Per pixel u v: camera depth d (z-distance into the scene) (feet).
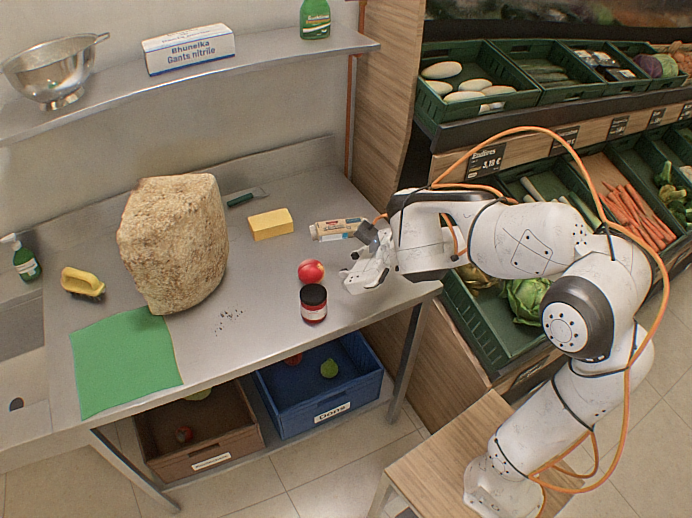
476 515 2.939
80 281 3.616
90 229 4.110
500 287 4.730
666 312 7.301
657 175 6.248
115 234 4.254
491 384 4.214
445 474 3.204
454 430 3.483
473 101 3.685
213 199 3.260
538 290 4.276
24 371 3.878
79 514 4.581
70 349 3.232
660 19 5.604
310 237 4.274
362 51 3.466
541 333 4.468
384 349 6.341
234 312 3.607
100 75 3.130
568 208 1.780
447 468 3.241
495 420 3.538
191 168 4.389
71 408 2.851
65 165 3.620
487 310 4.546
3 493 4.633
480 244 2.095
